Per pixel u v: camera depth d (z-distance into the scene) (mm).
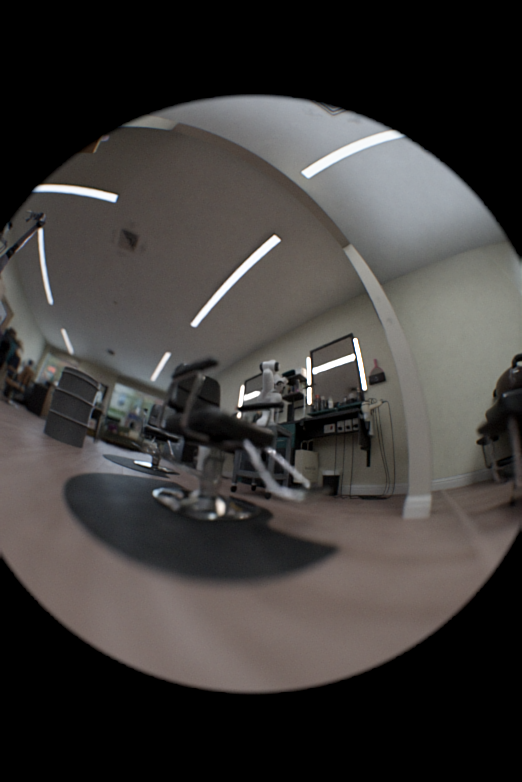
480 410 740
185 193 1125
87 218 973
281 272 2232
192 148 537
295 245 1794
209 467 920
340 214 1238
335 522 679
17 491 132
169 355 4562
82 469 712
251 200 1268
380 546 336
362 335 2119
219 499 853
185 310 3100
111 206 983
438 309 1241
